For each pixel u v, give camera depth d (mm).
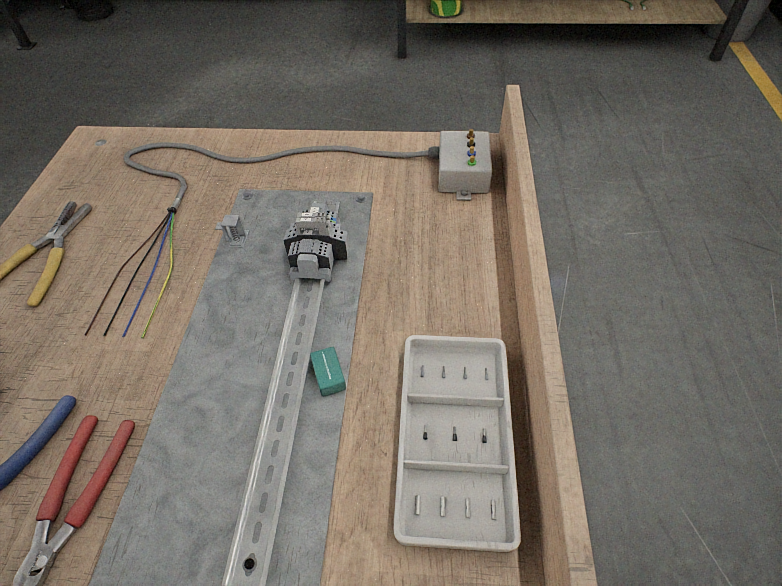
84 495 466
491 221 688
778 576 1212
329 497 468
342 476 482
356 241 667
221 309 604
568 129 2328
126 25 3094
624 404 1492
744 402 1487
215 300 613
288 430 508
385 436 506
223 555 440
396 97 2529
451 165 700
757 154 2183
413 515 455
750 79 2546
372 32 2956
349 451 497
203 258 660
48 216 717
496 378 537
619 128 2323
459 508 458
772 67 2610
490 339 546
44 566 432
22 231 700
